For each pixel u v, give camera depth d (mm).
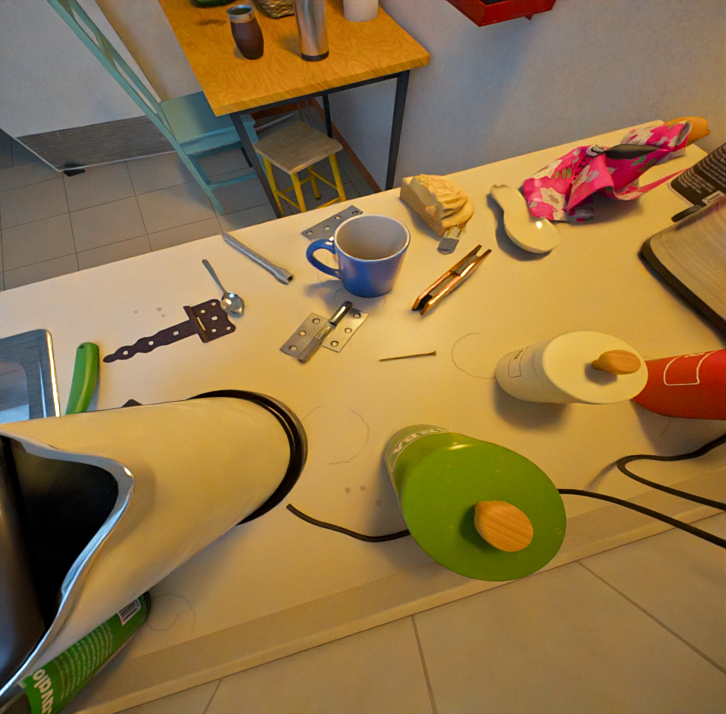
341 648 194
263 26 822
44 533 162
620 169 324
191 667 208
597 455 269
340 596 237
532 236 350
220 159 1703
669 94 399
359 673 172
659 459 260
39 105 1388
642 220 355
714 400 217
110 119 1501
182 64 1458
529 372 236
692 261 290
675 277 309
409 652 176
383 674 167
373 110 1169
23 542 81
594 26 438
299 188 1143
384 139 1196
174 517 116
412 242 362
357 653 186
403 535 250
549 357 217
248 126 1156
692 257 288
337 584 246
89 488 201
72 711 199
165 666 216
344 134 1581
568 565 208
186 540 126
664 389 250
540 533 137
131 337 338
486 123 698
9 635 70
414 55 737
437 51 733
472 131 749
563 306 321
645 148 300
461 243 358
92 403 313
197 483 132
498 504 125
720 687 120
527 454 272
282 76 737
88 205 1633
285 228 381
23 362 332
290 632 213
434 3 676
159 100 1454
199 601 247
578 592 184
